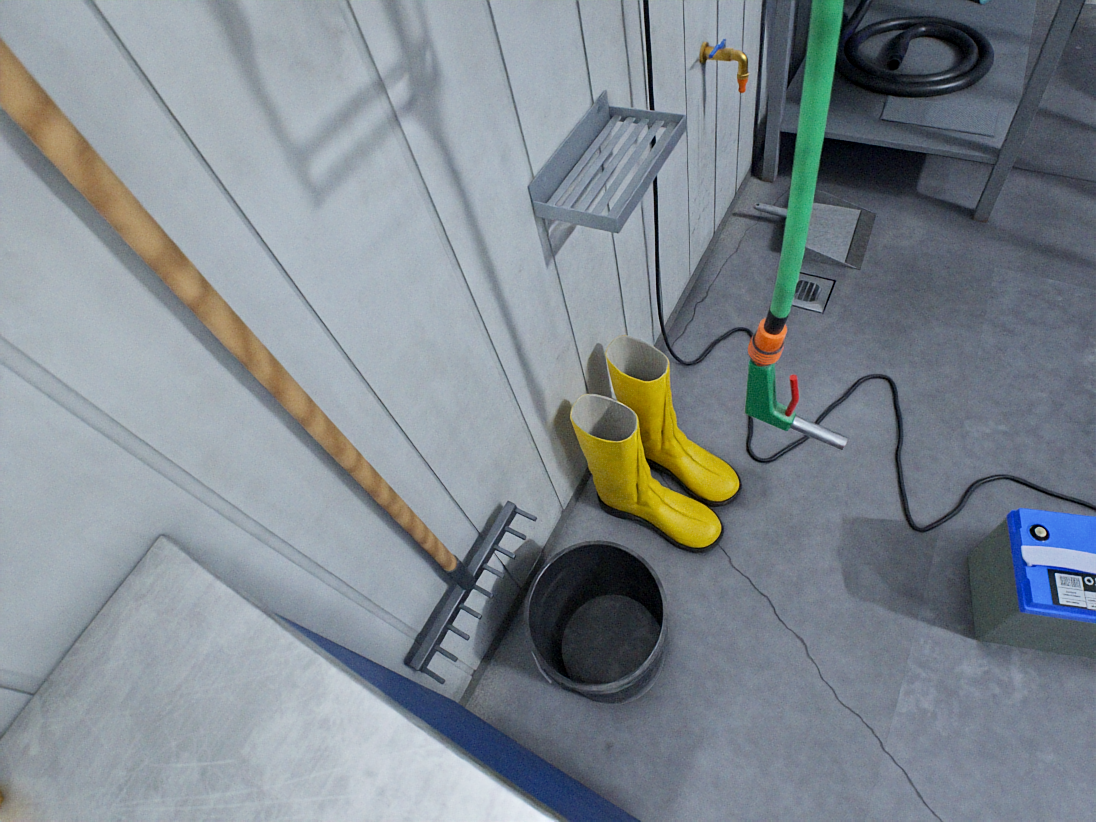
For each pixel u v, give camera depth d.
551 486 1.260
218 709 0.406
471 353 0.843
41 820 0.383
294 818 0.358
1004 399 1.336
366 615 0.811
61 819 0.382
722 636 1.184
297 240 0.539
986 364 1.394
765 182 1.901
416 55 0.590
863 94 1.743
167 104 0.407
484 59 0.678
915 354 1.449
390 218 0.631
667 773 1.071
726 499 1.315
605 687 0.929
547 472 1.212
